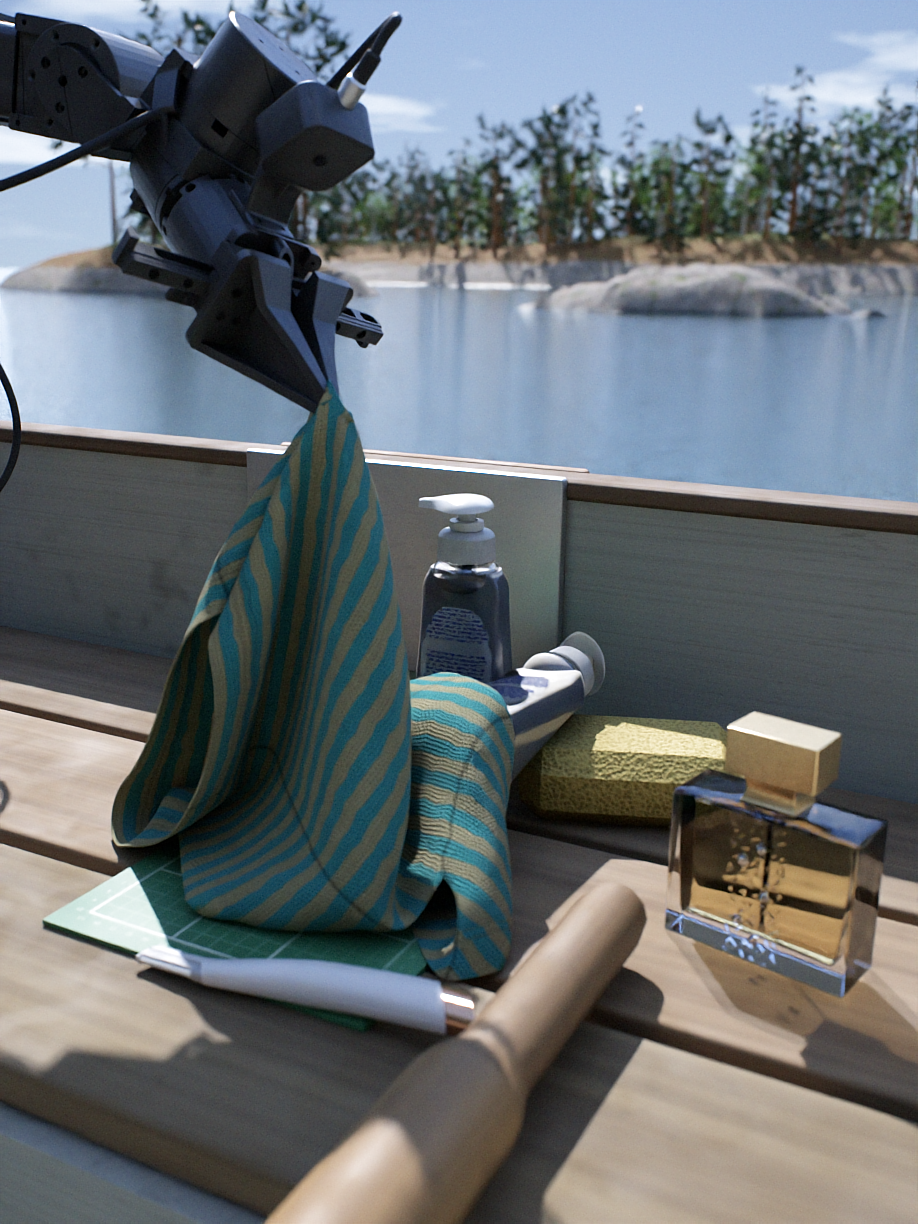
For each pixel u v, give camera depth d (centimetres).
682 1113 45.4
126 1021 50.5
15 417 83.5
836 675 75.2
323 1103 45.7
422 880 57.5
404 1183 36.1
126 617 102.1
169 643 100.5
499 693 66.7
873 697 74.5
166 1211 43.5
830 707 75.9
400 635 58.7
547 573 81.7
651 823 68.3
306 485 59.9
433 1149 37.5
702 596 78.1
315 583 61.1
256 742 65.1
